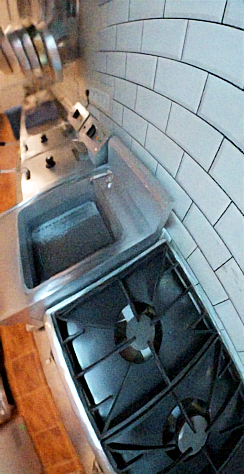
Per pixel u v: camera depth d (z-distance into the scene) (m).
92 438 0.246
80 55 0.727
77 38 0.633
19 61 0.448
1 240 0.434
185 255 0.550
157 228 0.465
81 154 0.660
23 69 0.496
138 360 0.465
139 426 0.292
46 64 0.544
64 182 0.570
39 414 0.852
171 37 0.240
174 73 0.296
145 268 0.542
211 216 0.379
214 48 0.175
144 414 0.279
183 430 0.254
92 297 0.483
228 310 0.393
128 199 0.545
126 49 0.394
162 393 0.306
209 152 0.314
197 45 0.201
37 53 0.469
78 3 0.455
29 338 1.182
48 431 0.786
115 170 0.599
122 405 0.325
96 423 0.267
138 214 0.513
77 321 0.377
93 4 0.383
